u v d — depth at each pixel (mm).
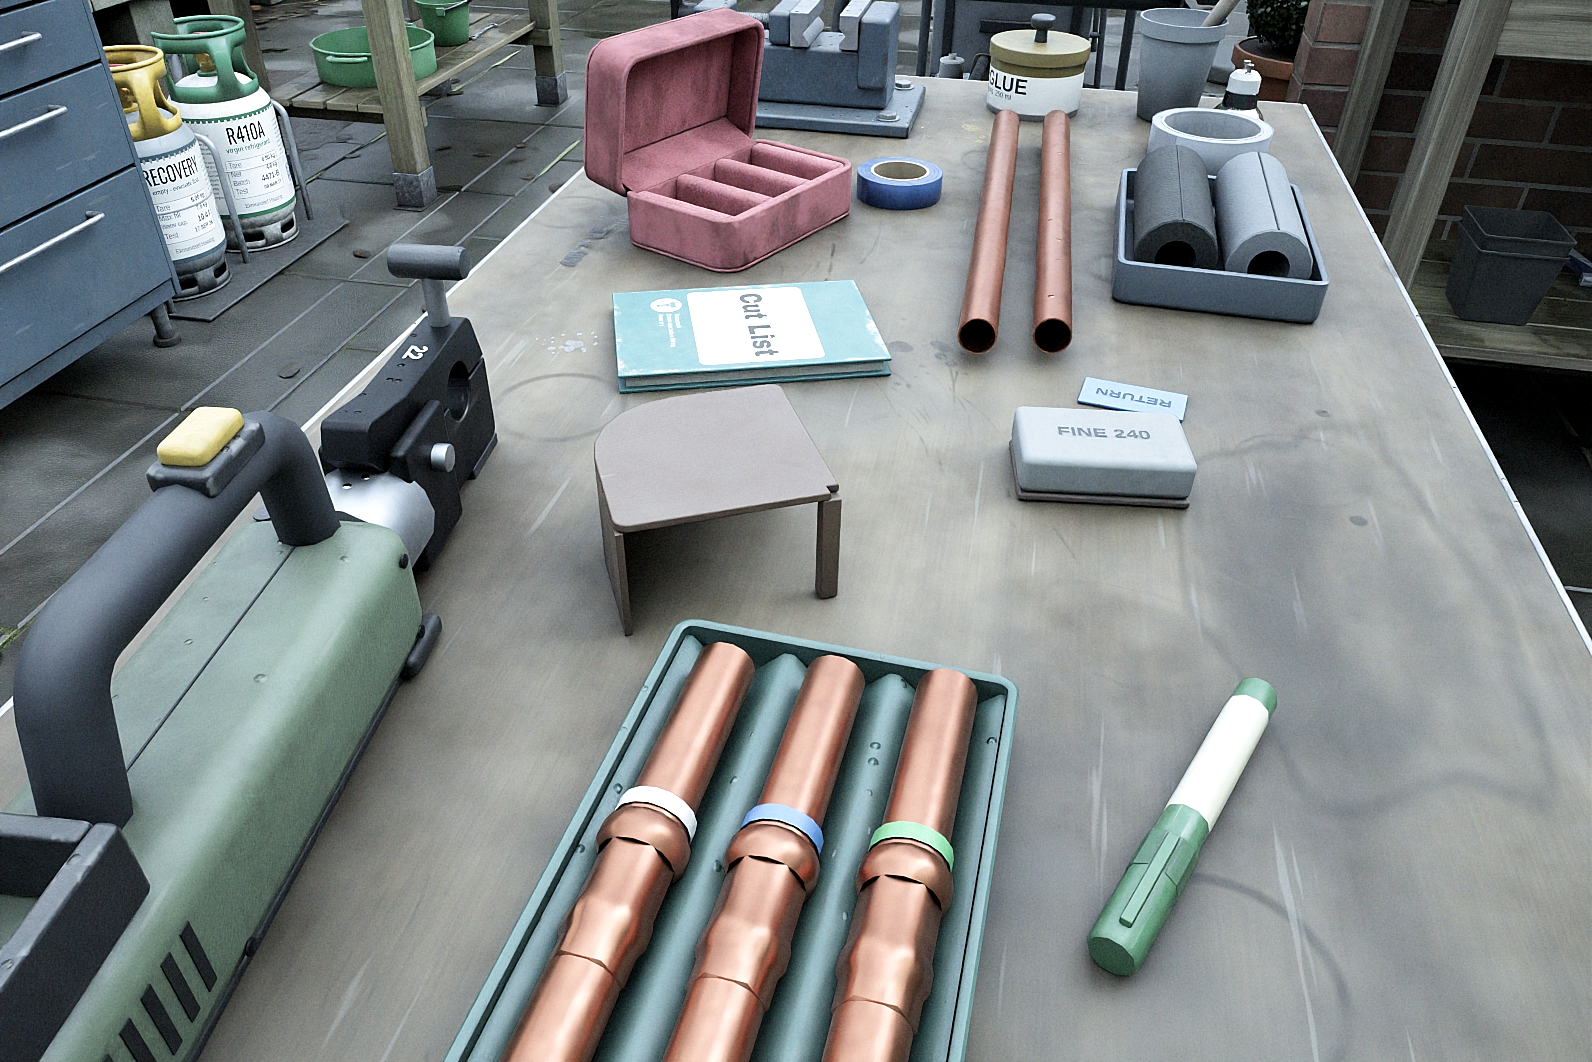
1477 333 1802
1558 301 1904
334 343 2371
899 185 825
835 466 558
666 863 340
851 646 452
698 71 802
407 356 486
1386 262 772
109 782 293
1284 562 500
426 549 471
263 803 327
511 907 353
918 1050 305
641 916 323
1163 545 509
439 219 2932
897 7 990
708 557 498
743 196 760
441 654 446
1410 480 554
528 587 480
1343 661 448
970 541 509
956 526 518
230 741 326
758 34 805
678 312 669
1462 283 1830
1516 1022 326
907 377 631
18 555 1783
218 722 331
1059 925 350
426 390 479
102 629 288
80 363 2292
